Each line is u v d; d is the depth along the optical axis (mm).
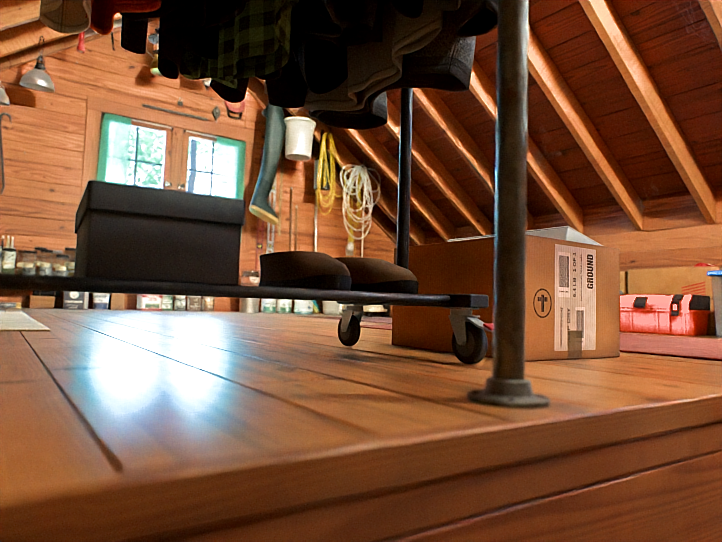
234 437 391
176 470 311
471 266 1147
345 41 975
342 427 434
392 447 392
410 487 403
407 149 1140
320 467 358
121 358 871
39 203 4051
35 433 383
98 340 1213
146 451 348
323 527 360
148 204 691
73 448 348
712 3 2450
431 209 5189
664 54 2904
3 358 818
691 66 2881
